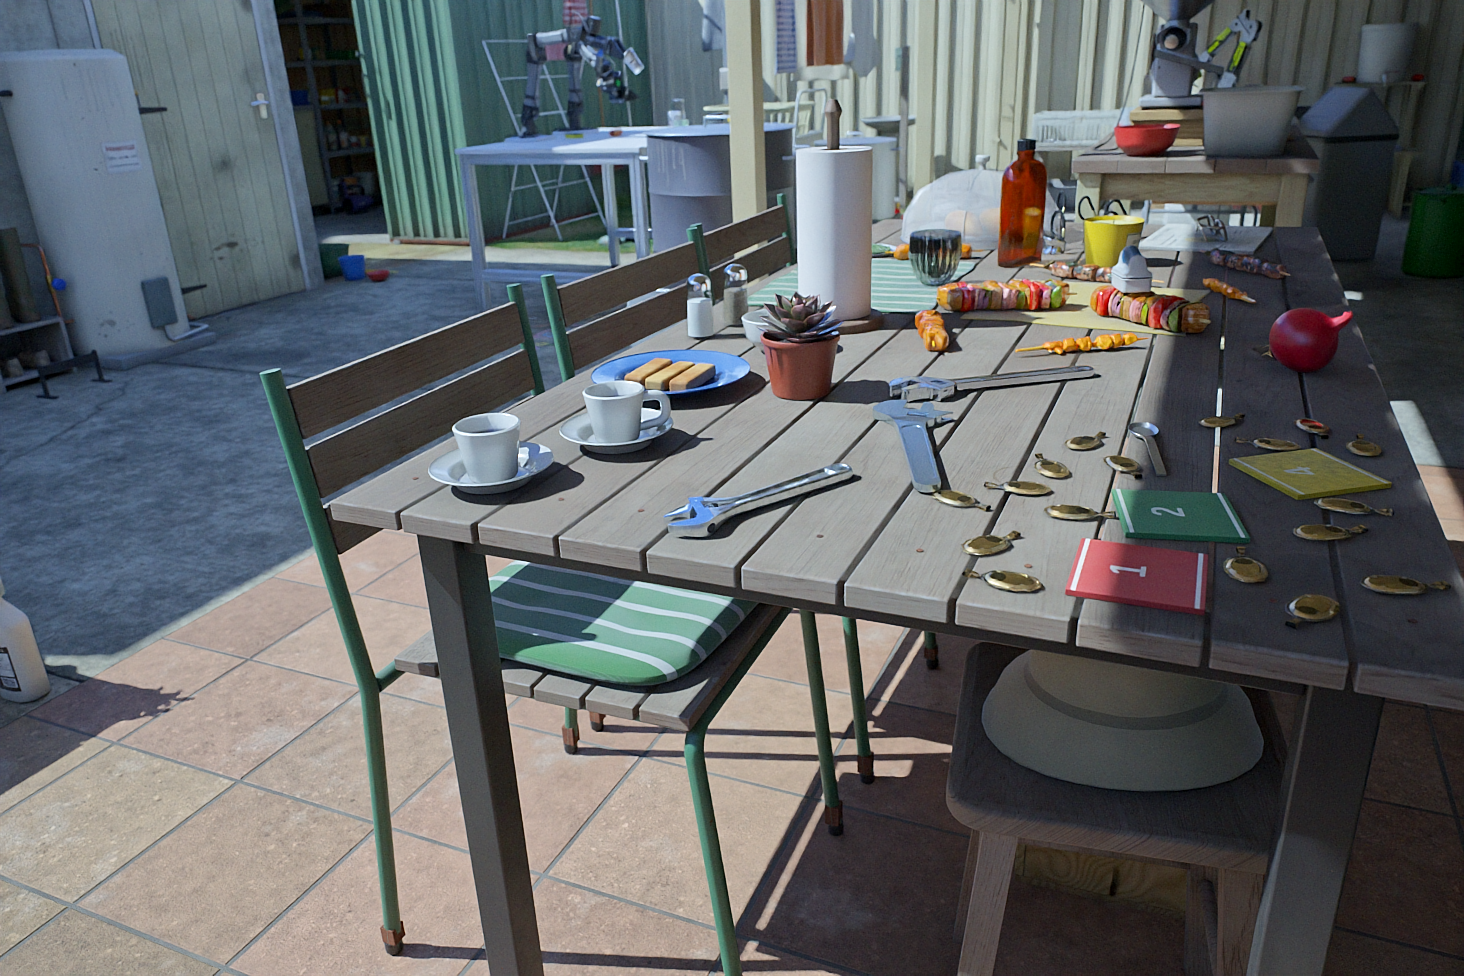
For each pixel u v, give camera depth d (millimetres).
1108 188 3409
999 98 7871
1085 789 991
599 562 862
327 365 4373
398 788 1756
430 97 6927
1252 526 835
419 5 6717
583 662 1191
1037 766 1010
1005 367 1281
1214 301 1559
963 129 8208
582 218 8157
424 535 932
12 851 1650
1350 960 1349
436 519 919
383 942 1445
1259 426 1050
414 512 933
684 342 1462
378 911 1499
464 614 1019
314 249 5945
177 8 5005
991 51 7929
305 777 1794
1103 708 992
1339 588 756
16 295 4202
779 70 7138
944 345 1349
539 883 1539
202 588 2484
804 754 1796
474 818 1122
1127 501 877
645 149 4522
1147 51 7508
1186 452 991
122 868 1605
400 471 1032
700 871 1546
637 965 1389
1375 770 1694
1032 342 1385
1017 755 1029
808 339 1152
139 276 4453
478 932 1454
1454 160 6943
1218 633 685
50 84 4097
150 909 1521
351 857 1605
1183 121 3626
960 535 842
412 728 1916
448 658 1049
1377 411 1076
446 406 1383
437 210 7225
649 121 9114
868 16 7395
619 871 1553
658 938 1431
